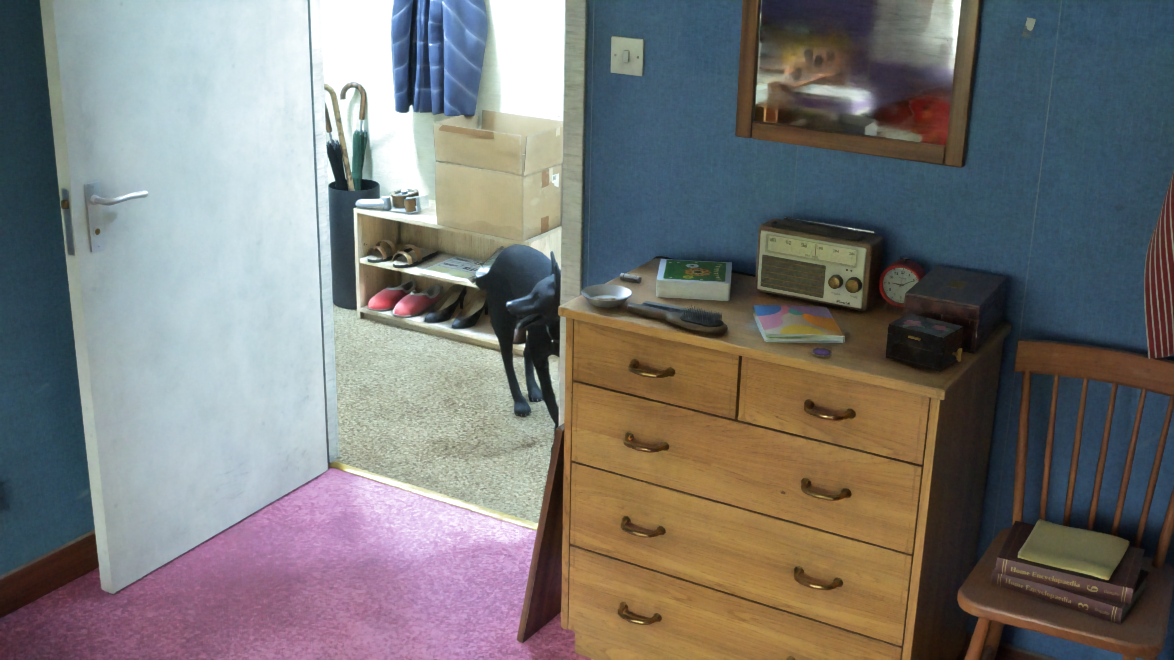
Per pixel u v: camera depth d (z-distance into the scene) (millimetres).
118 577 3492
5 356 3271
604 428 3035
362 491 4074
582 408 3051
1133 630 2583
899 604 2776
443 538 3815
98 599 3477
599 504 3099
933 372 2670
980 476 3021
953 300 2763
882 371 2670
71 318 3417
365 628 3382
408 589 3560
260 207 3711
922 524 2702
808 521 2833
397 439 4415
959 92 2874
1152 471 2798
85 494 3560
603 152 3382
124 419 3416
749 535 2916
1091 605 2622
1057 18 2754
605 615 3178
